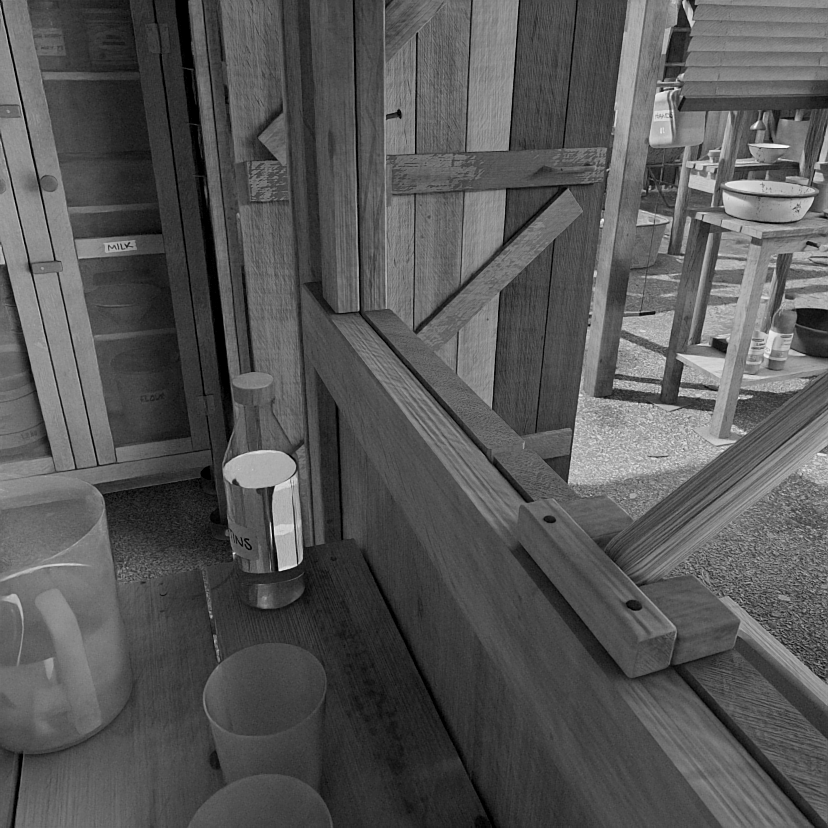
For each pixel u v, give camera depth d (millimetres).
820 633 1863
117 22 1664
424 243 1778
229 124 1674
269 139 1541
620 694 275
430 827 504
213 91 1511
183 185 1754
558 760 329
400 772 542
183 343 1917
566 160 1789
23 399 1959
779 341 2722
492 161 1727
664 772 251
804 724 262
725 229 2770
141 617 686
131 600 706
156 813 513
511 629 358
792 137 6658
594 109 1777
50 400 1865
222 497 2151
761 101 2673
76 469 1971
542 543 329
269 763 548
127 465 2011
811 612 1932
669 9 4130
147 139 2051
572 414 2163
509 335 1972
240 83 1496
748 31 2561
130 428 2113
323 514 865
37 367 1820
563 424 2168
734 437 2775
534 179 1782
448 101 1651
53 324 1791
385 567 713
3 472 1904
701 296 3255
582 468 2574
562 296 1975
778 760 249
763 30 2577
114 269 1795
